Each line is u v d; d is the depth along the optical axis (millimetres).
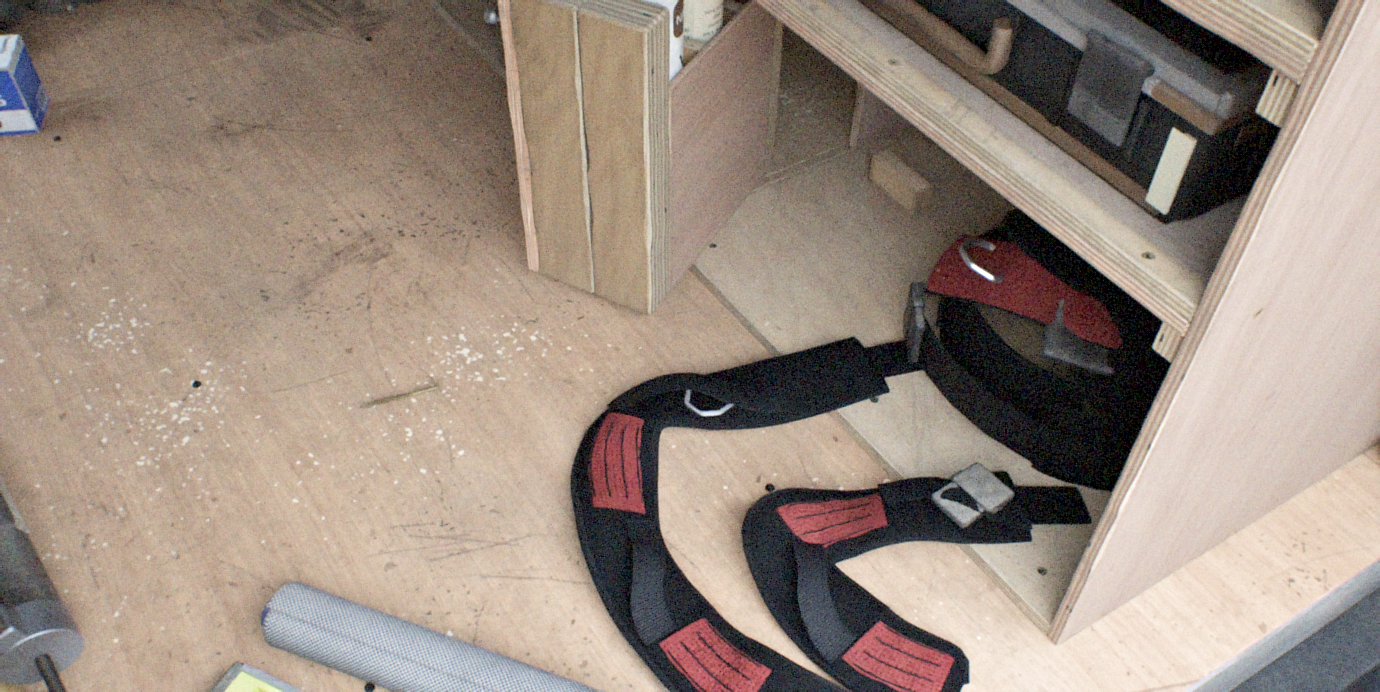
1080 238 767
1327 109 601
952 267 1093
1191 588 1025
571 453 1107
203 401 1141
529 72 1037
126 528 1050
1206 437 839
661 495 1079
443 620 997
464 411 1137
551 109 1055
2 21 1456
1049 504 1052
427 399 1146
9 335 1190
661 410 1097
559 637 988
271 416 1130
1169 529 940
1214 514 982
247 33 1519
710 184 1193
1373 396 1007
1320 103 592
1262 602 1018
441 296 1232
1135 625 1002
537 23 995
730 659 954
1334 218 701
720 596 1014
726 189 1237
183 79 1457
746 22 1117
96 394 1144
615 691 959
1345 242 736
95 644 979
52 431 1116
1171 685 968
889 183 1302
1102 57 739
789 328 1188
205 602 1004
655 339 1198
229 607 1002
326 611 948
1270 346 787
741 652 956
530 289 1240
